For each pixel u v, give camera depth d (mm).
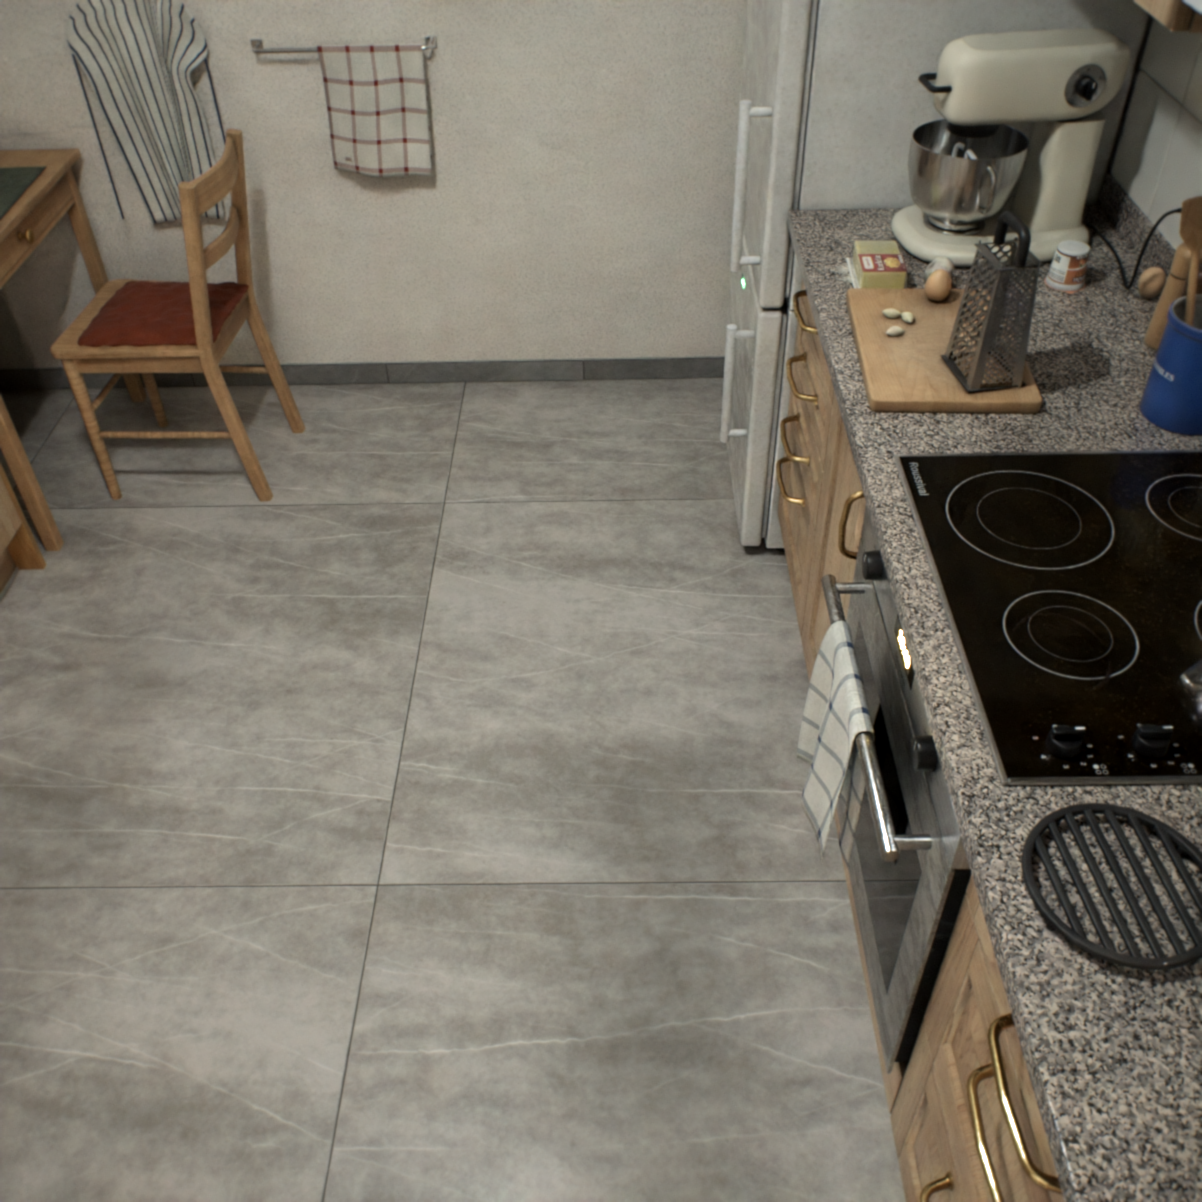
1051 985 1007
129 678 2589
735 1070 1878
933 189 1996
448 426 3337
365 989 2001
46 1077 1894
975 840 1124
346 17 2839
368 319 3388
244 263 2976
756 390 2530
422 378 3508
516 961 2035
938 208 2017
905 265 1973
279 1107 1848
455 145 3047
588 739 2422
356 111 2922
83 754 2422
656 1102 1841
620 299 3341
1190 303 1606
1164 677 1275
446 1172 1767
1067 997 999
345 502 3070
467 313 3373
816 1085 1856
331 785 2344
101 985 2018
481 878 2167
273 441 3299
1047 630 1336
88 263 3178
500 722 2464
